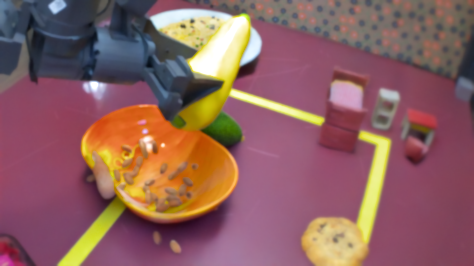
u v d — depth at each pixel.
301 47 1.047
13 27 0.421
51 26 0.392
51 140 0.771
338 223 0.607
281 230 0.617
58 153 0.745
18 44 0.392
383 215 0.630
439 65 0.961
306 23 1.110
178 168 0.686
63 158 0.736
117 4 0.434
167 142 0.731
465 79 0.887
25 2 0.384
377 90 0.905
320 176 0.703
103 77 0.448
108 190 0.591
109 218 0.637
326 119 0.733
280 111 0.842
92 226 0.624
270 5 1.125
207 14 1.091
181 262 0.577
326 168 0.718
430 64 0.979
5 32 0.396
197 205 0.627
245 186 0.688
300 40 1.075
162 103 0.424
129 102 0.862
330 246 0.576
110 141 0.718
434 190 0.665
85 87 0.901
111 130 0.723
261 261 0.576
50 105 0.852
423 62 0.991
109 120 0.723
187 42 0.948
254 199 0.667
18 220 0.628
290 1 1.099
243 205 0.657
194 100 0.479
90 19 0.406
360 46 1.047
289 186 0.687
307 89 0.904
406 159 0.730
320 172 0.710
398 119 0.824
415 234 0.594
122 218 0.638
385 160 0.729
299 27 1.125
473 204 0.631
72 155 0.742
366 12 0.997
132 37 0.450
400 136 0.781
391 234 0.599
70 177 0.701
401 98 0.883
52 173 0.708
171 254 0.588
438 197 0.651
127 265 0.573
